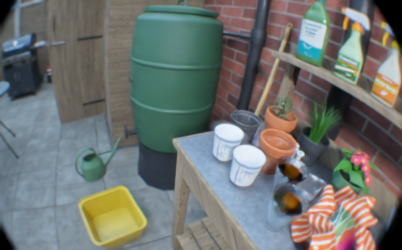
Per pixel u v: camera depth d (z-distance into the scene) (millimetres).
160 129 1160
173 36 877
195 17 874
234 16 1115
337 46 595
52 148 1623
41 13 2426
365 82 417
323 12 423
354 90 370
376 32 408
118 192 1194
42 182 1245
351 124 610
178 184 690
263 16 839
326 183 492
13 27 2172
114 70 1428
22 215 912
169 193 1449
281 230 358
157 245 1055
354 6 385
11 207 916
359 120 572
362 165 351
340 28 554
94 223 1087
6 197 963
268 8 817
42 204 1072
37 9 2318
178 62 938
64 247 859
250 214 397
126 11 1212
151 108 1085
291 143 502
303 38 512
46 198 1131
